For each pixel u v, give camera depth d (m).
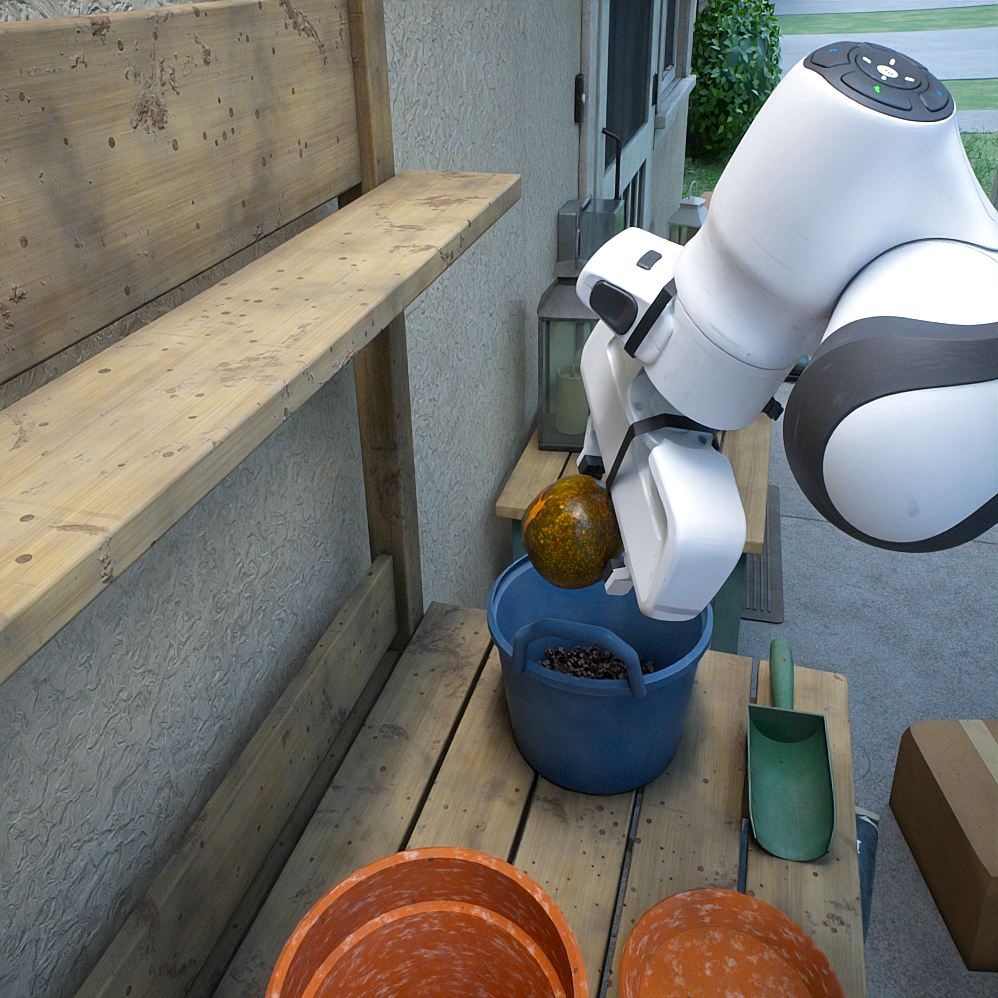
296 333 0.544
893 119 0.422
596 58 2.040
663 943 0.734
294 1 0.726
